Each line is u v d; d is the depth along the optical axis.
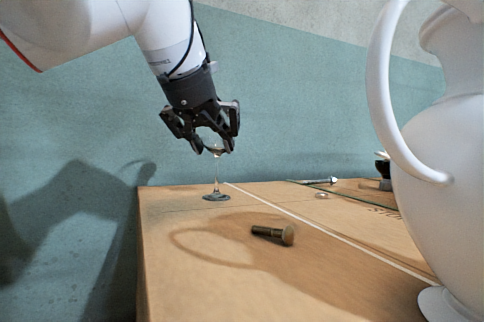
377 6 0.972
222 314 0.161
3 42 0.540
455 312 0.154
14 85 0.554
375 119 0.113
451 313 0.156
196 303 0.171
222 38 0.734
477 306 0.138
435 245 0.140
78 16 0.206
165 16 0.269
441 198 0.127
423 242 0.150
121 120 0.646
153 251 0.248
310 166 0.911
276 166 0.851
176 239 0.279
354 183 0.749
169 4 0.265
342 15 0.907
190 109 0.387
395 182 0.165
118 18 0.249
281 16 0.806
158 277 0.202
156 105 0.677
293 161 0.878
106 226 0.655
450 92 0.149
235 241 0.280
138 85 0.655
